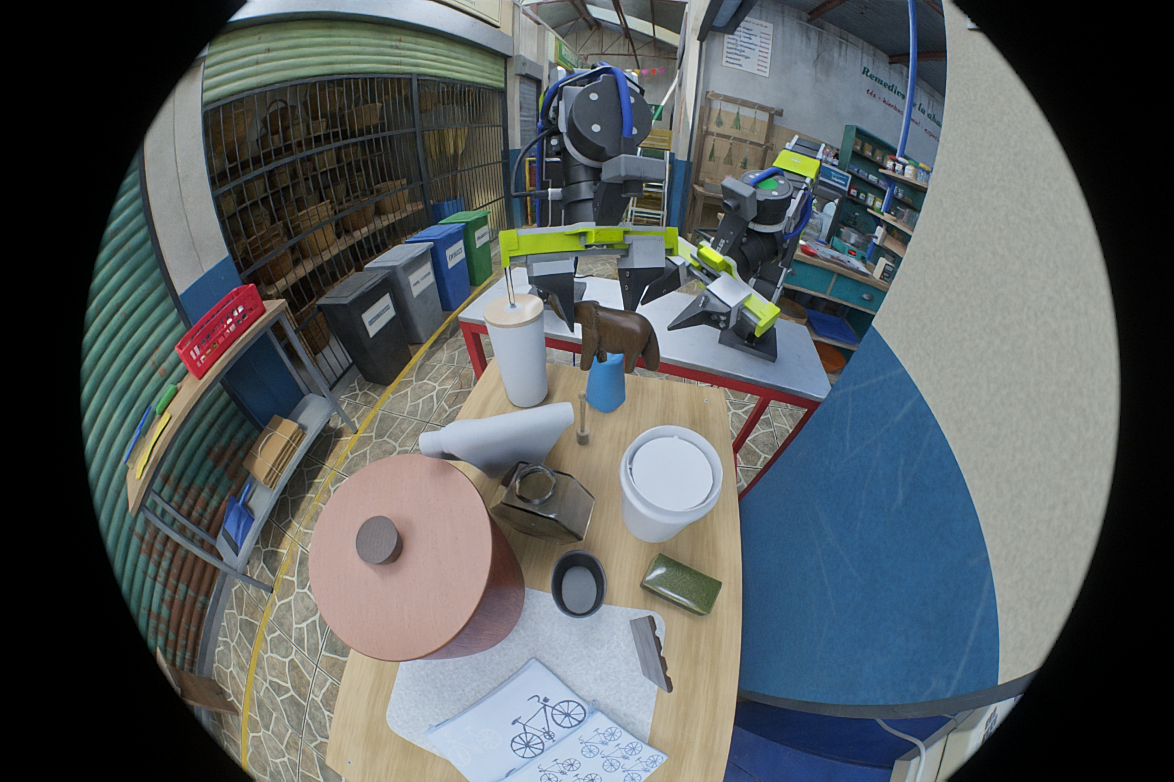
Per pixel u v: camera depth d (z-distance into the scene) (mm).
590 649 260
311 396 1194
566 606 294
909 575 110
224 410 733
